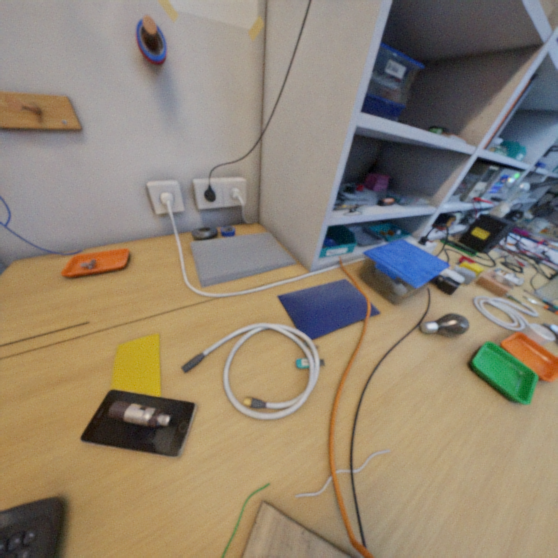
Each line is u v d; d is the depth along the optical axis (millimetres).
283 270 518
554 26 343
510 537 181
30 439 206
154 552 159
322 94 317
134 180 476
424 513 193
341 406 275
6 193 374
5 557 119
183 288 431
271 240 616
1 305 343
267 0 360
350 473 213
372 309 423
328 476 213
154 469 203
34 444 203
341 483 209
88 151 398
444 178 595
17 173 365
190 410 246
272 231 659
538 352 375
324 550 161
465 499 203
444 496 204
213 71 406
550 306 523
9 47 270
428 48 465
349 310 396
